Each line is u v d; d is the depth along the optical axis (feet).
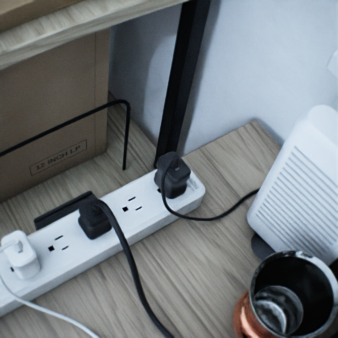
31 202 2.637
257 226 1.627
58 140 2.494
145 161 2.881
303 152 1.246
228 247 1.664
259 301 1.549
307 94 1.742
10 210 2.592
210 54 2.145
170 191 1.578
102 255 1.526
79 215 1.539
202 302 1.544
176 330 1.482
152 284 1.557
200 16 1.847
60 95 2.221
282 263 1.339
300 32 1.614
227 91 2.173
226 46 2.018
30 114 2.190
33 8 1.382
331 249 1.369
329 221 1.307
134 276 1.379
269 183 1.448
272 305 1.547
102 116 2.574
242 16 1.833
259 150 1.910
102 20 1.489
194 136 2.631
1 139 2.191
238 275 1.611
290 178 1.349
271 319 1.519
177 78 2.153
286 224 1.486
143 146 2.938
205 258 1.631
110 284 1.539
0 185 2.470
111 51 3.020
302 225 1.422
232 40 1.963
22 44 1.360
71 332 1.433
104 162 2.841
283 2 1.607
